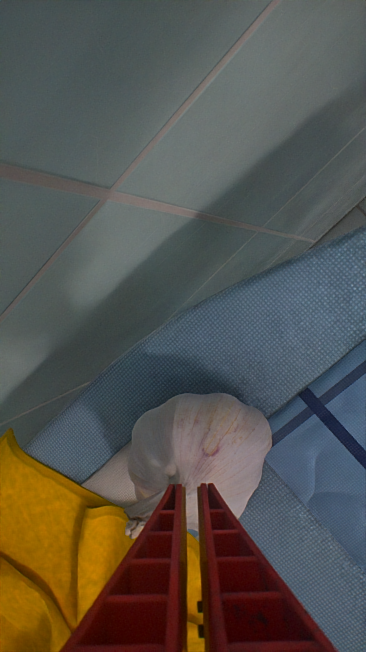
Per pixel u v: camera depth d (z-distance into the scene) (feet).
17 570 0.908
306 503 0.730
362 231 0.668
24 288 0.668
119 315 1.158
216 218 1.074
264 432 0.651
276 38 0.602
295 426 0.720
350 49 0.816
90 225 0.655
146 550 0.390
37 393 1.206
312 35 0.668
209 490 0.514
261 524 0.759
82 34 0.376
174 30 0.450
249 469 0.642
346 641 0.741
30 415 1.355
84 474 0.846
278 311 0.709
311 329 0.698
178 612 0.287
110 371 0.811
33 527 0.885
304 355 0.706
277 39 0.606
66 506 0.856
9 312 0.697
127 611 0.293
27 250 0.588
